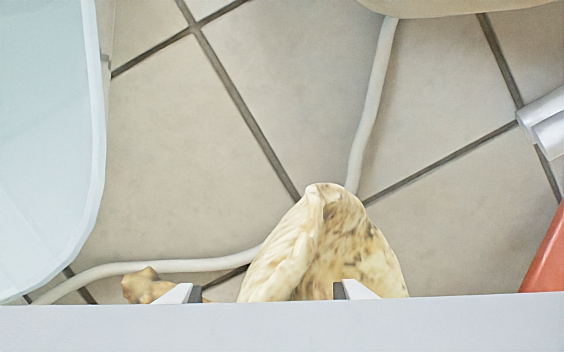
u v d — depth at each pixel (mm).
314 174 373
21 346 80
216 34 343
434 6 260
